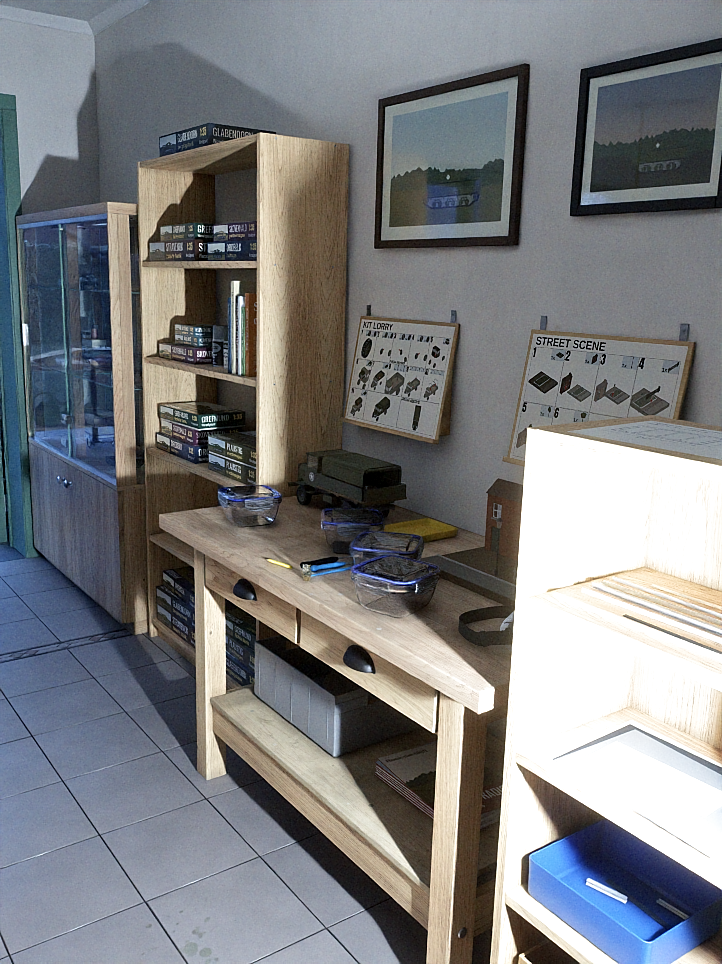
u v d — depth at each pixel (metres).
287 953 1.894
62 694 3.034
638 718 1.533
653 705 1.537
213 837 2.280
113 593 3.541
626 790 1.304
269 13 2.921
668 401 1.801
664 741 1.451
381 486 2.490
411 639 1.643
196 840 2.266
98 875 2.124
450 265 2.335
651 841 1.213
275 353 2.607
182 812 2.383
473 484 2.353
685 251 1.769
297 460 2.725
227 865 2.173
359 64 2.560
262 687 2.446
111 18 3.950
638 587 1.407
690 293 1.770
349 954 1.896
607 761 1.381
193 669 3.254
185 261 2.923
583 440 1.236
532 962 1.517
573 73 1.946
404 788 2.021
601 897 1.463
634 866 1.524
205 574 2.387
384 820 1.939
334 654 1.893
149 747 2.707
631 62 1.802
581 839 1.535
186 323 3.361
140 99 3.828
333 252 2.654
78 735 2.767
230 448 2.868
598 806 1.285
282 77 2.898
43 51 4.066
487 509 2.135
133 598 3.505
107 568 3.568
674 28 1.737
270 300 2.563
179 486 3.477
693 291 1.764
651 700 1.539
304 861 2.195
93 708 2.941
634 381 1.869
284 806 2.422
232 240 2.731
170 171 3.211
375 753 2.214
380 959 1.884
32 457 4.296
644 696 1.551
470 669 1.522
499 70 2.097
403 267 2.495
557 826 1.523
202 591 2.420
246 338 2.699
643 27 1.793
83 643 3.458
